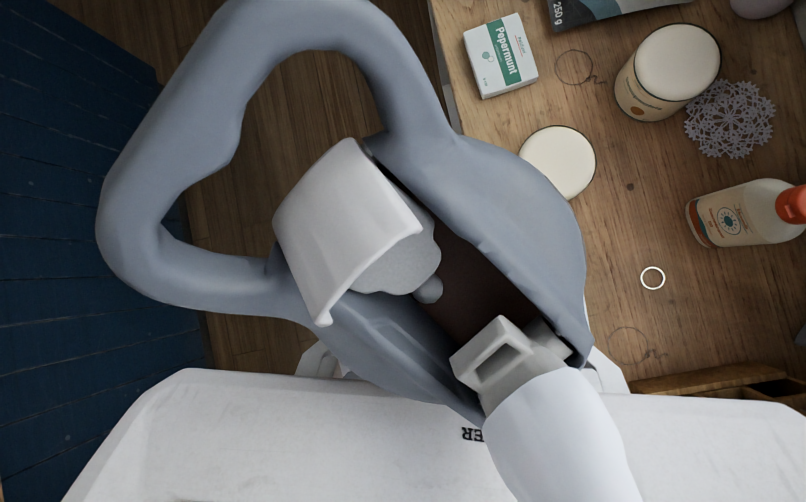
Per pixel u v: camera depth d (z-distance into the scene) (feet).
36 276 2.842
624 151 1.650
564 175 1.446
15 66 3.037
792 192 1.091
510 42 1.687
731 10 1.598
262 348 4.556
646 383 1.546
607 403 0.344
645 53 1.415
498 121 1.749
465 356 0.248
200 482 0.312
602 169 1.663
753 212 1.222
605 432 0.191
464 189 0.233
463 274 0.346
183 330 4.130
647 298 1.611
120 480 0.310
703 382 1.434
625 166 1.646
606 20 1.684
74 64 3.561
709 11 1.612
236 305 0.229
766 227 1.199
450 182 0.227
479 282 0.345
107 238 0.171
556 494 0.178
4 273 2.650
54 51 3.394
